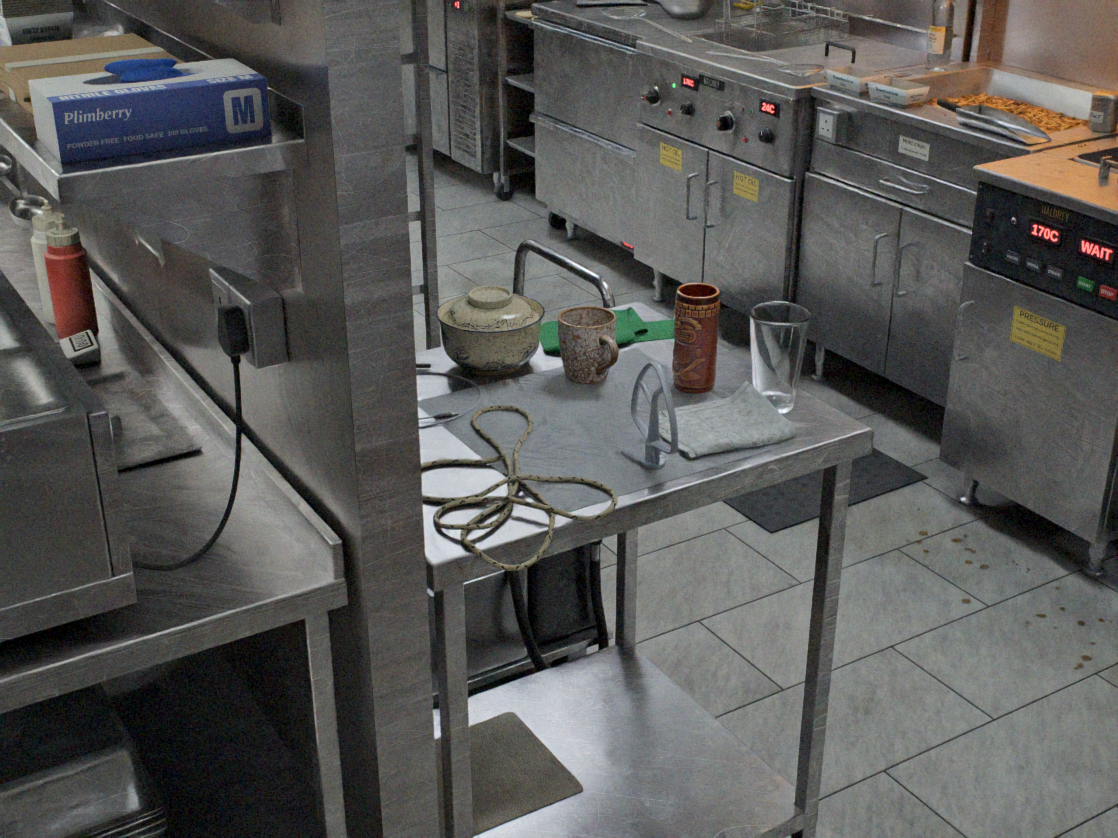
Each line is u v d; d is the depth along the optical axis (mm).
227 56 1674
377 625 1718
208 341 2027
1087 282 3106
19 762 1810
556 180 5369
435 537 1790
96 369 2260
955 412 3555
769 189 4220
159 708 2128
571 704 2621
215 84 1475
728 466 1959
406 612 1734
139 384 2193
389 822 1849
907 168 3798
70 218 2640
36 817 1798
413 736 1815
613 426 2069
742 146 4286
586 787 2416
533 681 2684
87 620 1626
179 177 1460
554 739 2531
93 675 1579
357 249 1515
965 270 3416
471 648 2793
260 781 1980
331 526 1743
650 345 2341
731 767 2461
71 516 1540
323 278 1569
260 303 1689
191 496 1887
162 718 2106
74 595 1577
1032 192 3178
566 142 5243
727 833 2315
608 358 2187
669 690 2658
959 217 3665
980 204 3324
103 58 1693
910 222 3806
